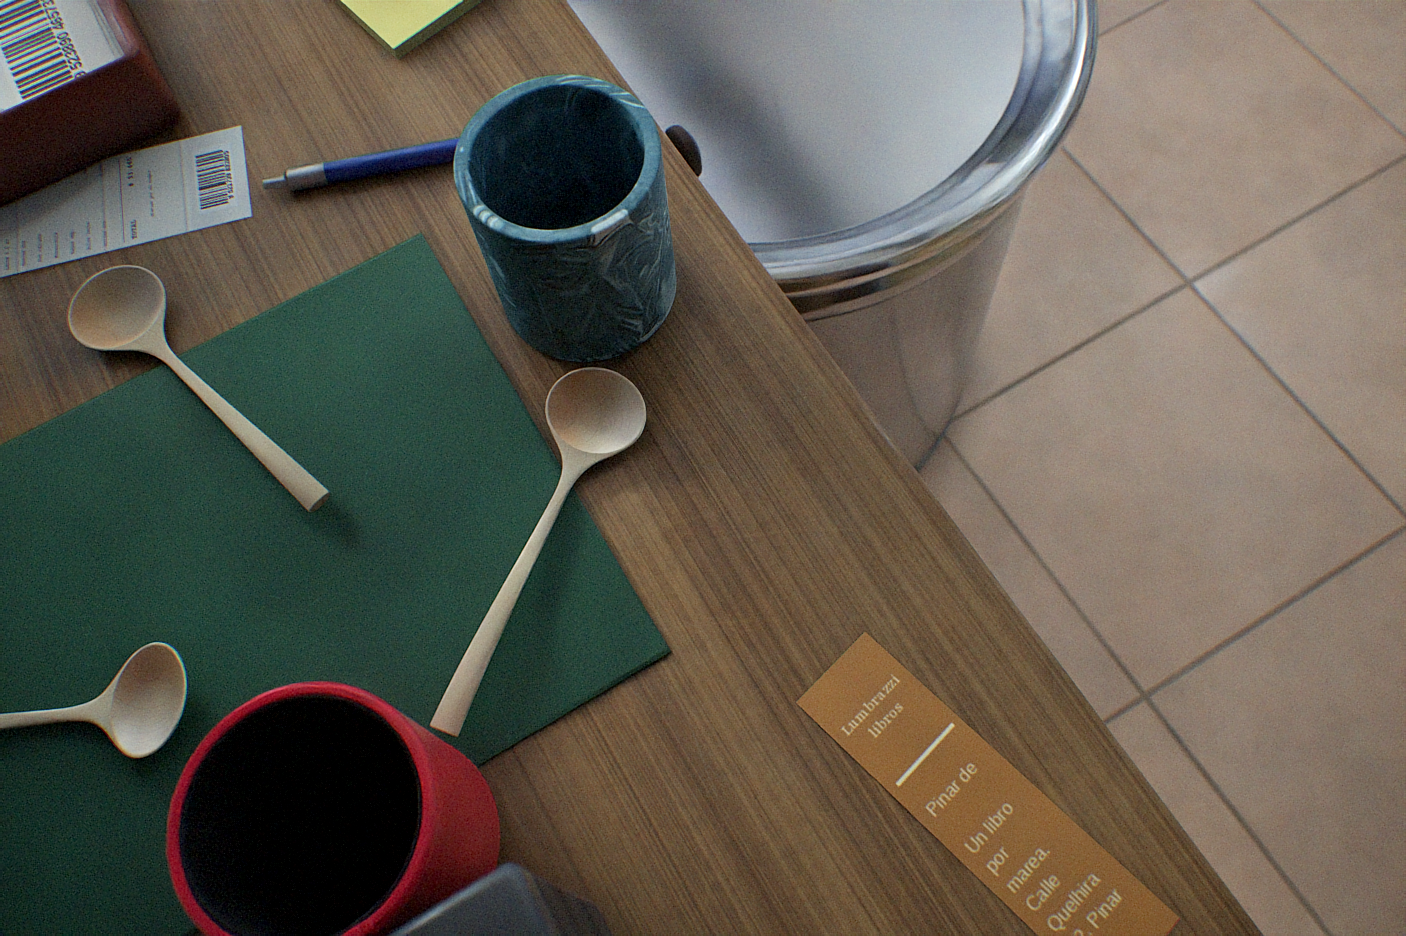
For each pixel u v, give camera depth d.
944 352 1.020
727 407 0.515
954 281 0.901
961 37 0.883
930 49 0.880
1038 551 1.260
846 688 0.461
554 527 0.495
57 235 0.575
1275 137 1.464
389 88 0.602
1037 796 0.440
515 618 0.479
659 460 0.507
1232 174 1.445
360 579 0.490
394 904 0.334
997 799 0.440
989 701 0.456
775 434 0.508
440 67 0.606
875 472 0.498
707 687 0.464
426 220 0.566
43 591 0.496
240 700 0.471
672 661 0.470
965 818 0.438
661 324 0.535
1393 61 1.502
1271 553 1.244
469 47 0.610
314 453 0.516
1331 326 1.351
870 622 0.472
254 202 0.577
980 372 1.353
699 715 0.460
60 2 0.632
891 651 0.466
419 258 0.555
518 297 0.489
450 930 0.285
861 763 0.448
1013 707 0.454
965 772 0.445
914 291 0.870
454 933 0.285
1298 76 1.501
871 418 0.509
